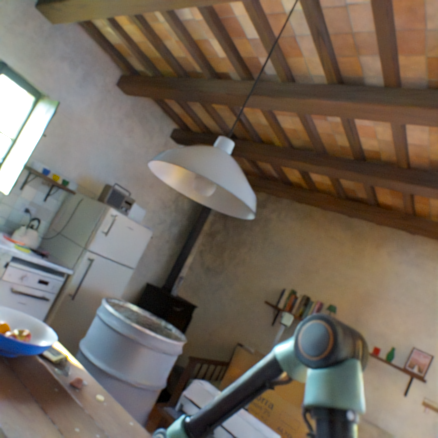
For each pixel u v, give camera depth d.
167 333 2.461
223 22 2.007
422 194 2.411
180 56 2.547
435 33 1.469
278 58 1.994
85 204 2.916
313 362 0.391
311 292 3.778
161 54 2.537
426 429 2.911
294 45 1.912
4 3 2.395
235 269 4.353
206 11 1.910
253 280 4.178
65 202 3.076
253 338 3.936
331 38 1.749
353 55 1.786
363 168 2.571
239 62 2.215
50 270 2.716
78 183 3.192
